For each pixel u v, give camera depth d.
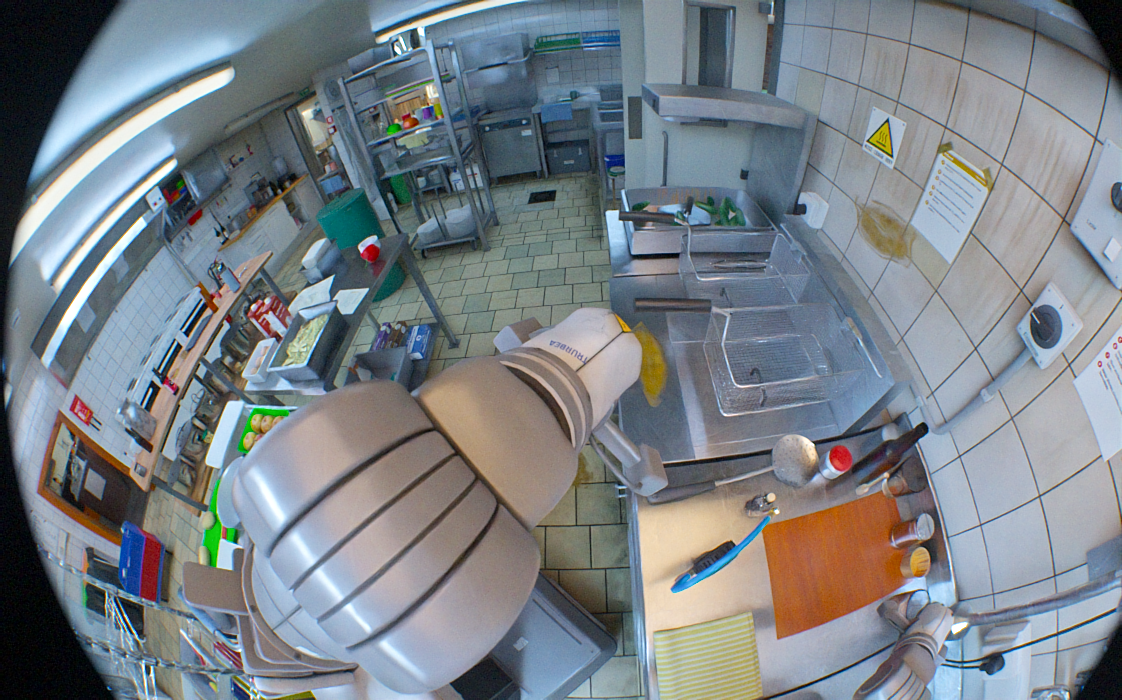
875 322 0.566
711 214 1.123
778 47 0.760
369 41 1.841
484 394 0.100
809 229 0.791
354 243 2.062
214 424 1.311
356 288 1.225
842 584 0.446
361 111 1.696
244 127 2.311
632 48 1.429
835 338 0.673
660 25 0.795
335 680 0.208
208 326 1.295
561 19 2.598
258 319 0.954
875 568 0.445
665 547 0.559
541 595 1.000
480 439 0.094
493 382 0.105
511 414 0.103
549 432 0.108
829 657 0.356
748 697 0.341
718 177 1.297
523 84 3.181
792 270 0.844
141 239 1.079
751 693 0.345
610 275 2.443
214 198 2.180
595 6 2.477
